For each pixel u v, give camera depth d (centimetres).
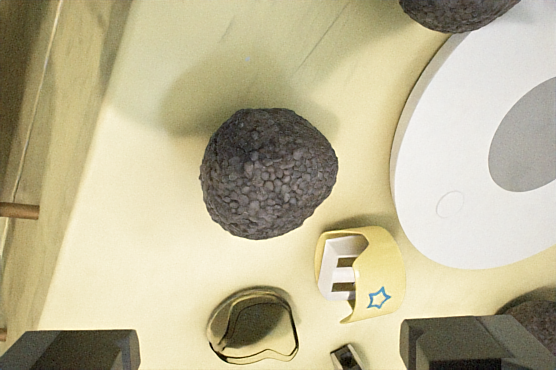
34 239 44.7
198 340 38.8
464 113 34.2
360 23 31.0
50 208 41.7
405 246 40.9
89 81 37.1
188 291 36.4
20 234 49.3
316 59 31.2
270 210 27.8
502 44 32.6
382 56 32.5
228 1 28.1
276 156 27.4
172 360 39.0
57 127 42.8
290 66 30.9
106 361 8.0
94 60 36.7
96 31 37.2
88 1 39.7
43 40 50.4
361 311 34.7
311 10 29.8
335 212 37.2
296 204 27.9
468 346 8.1
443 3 26.2
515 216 40.4
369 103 33.8
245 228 28.6
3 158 65.3
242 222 28.4
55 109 44.1
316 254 38.3
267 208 27.7
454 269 44.0
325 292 37.4
